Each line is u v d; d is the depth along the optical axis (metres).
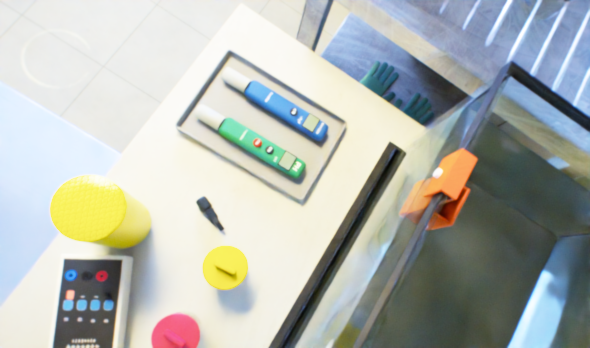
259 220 0.656
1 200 0.631
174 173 0.638
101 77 1.369
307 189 0.666
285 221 0.665
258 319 0.631
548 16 0.686
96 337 0.542
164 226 0.622
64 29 1.367
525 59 0.661
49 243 0.636
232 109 0.672
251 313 0.630
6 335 0.554
